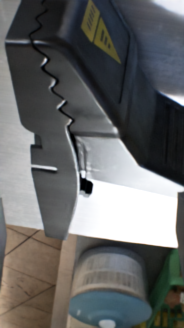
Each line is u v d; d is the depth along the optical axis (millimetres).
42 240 2078
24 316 2750
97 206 270
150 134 181
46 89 148
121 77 163
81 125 157
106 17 163
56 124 159
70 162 172
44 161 175
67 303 1345
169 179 177
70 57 138
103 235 293
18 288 2467
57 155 171
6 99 215
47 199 192
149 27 180
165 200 261
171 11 174
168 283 1510
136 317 1546
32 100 153
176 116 195
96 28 154
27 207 277
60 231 209
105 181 182
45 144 168
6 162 248
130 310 1507
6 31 187
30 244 2114
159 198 260
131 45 175
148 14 176
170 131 188
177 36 182
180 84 200
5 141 236
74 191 185
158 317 1972
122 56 167
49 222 205
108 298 1467
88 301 1491
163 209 267
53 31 137
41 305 2603
